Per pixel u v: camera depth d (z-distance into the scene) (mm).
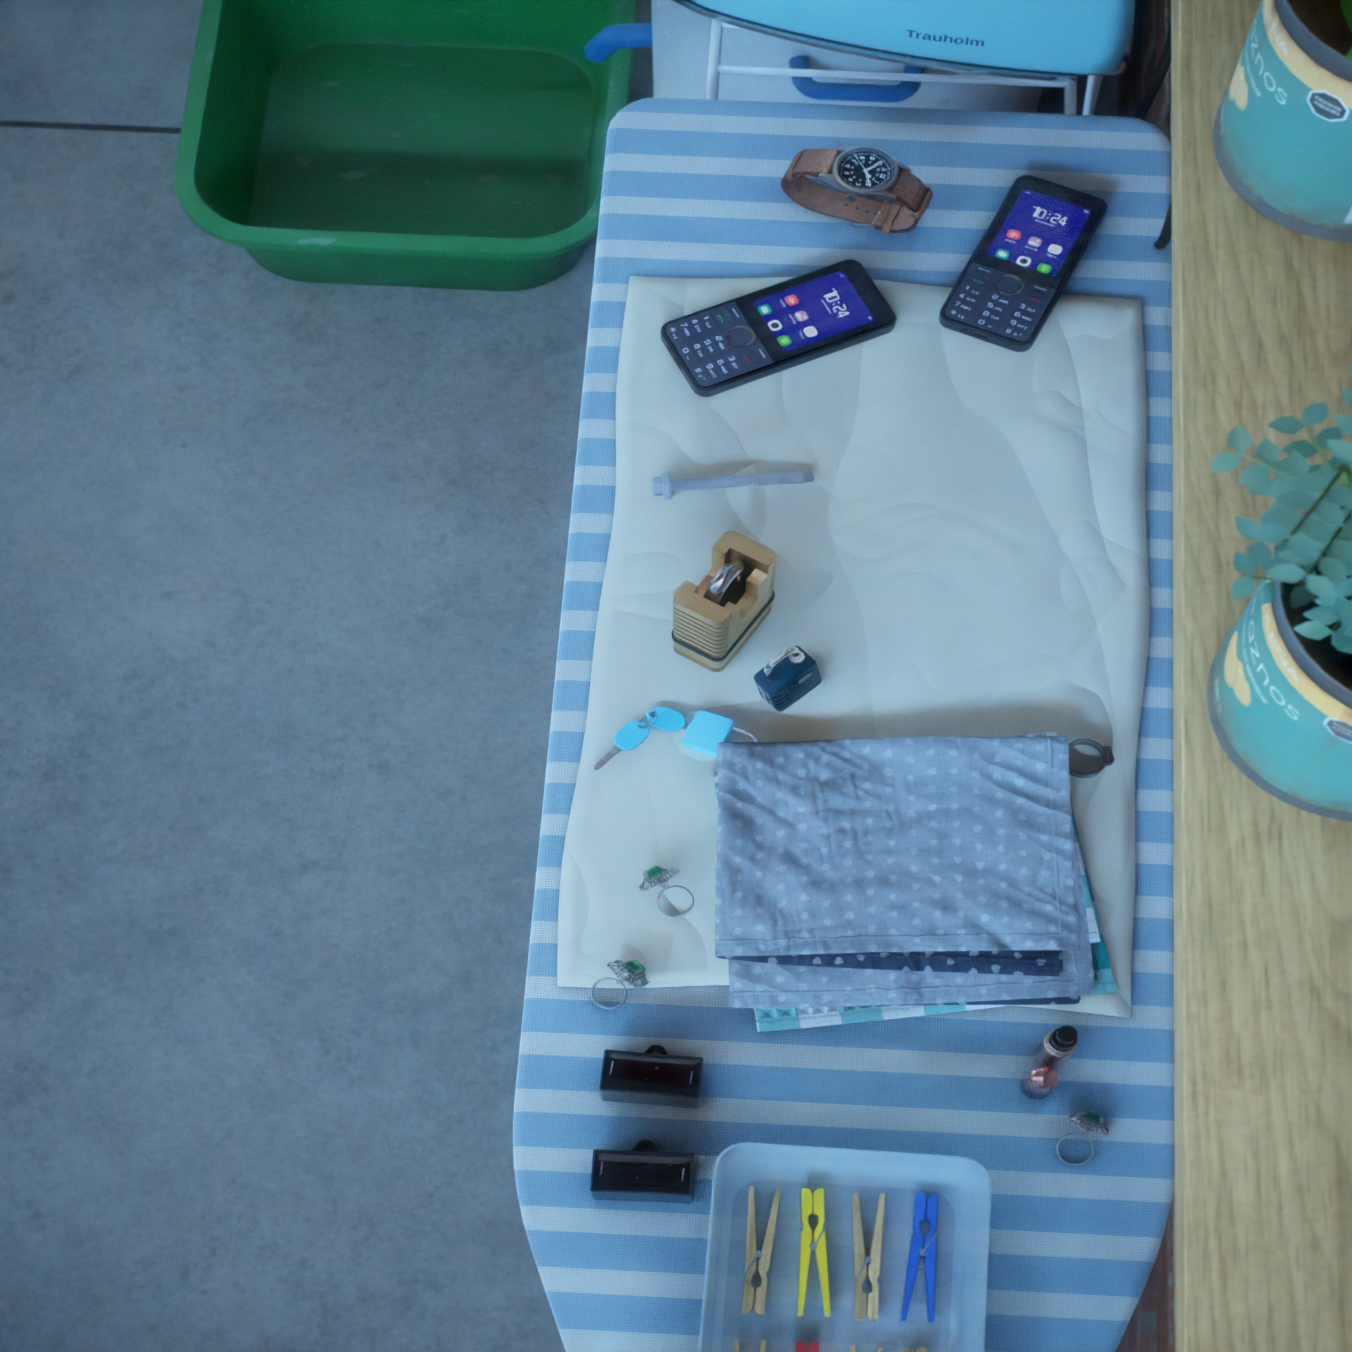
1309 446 770
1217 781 908
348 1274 2206
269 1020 2291
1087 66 1663
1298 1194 853
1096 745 1471
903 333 1583
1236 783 908
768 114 1648
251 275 2583
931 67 1682
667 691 1493
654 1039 1418
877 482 1546
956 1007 1416
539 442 2510
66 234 2602
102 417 2522
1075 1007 1421
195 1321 2191
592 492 1546
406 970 2308
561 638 1511
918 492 1543
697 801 1468
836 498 1542
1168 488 1546
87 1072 2274
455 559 2463
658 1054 1379
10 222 2608
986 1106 1403
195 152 2464
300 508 2484
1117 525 1533
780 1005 1412
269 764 2384
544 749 2388
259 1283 2203
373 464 2502
